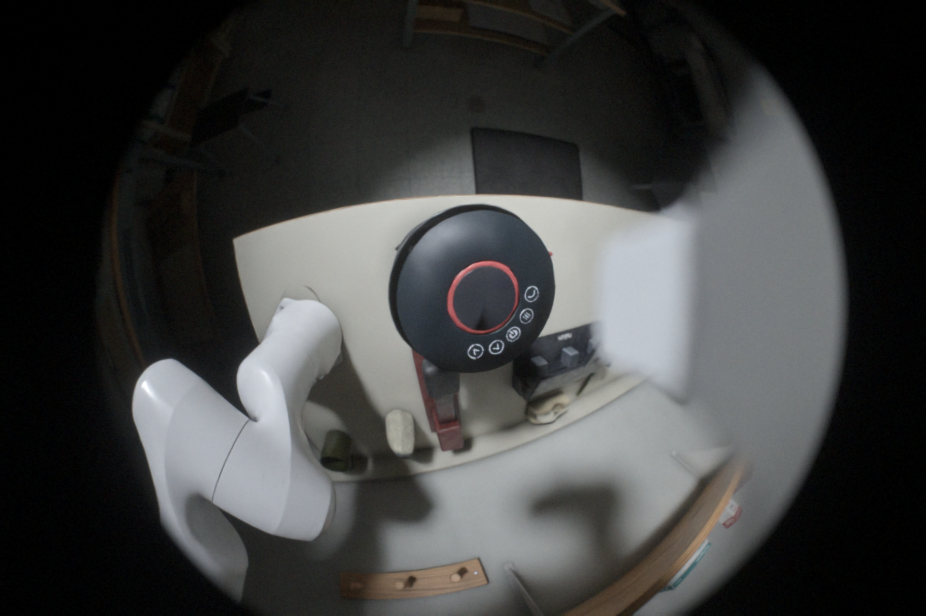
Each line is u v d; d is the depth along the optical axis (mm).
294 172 898
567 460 524
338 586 159
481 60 947
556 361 607
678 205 1238
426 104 996
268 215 917
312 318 346
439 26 641
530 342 241
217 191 703
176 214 402
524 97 1122
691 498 246
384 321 446
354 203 1083
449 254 186
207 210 705
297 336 283
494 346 228
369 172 1052
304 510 107
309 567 178
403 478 506
